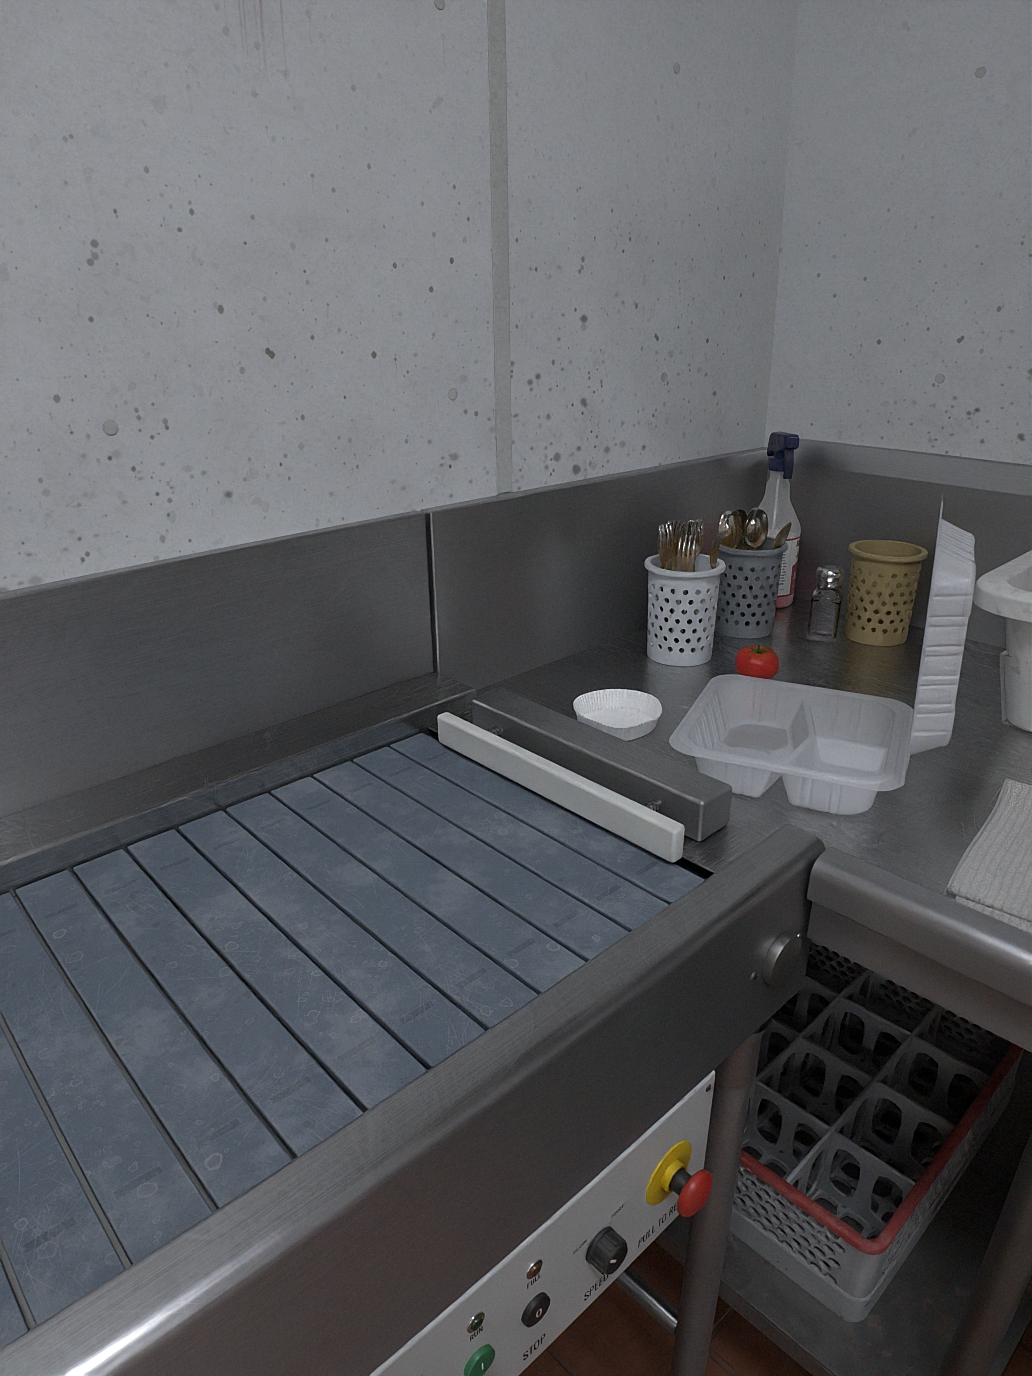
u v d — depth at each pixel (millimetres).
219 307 823
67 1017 599
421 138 913
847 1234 968
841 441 1418
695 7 1123
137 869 765
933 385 1285
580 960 652
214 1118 522
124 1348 373
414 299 966
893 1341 983
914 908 667
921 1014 1473
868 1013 1309
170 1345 386
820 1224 1005
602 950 662
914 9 1149
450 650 1122
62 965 649
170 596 851
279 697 970
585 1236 644
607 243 1139
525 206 1032
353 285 911
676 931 638
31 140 677
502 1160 535
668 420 1326
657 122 1137
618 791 847
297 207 845
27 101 667
